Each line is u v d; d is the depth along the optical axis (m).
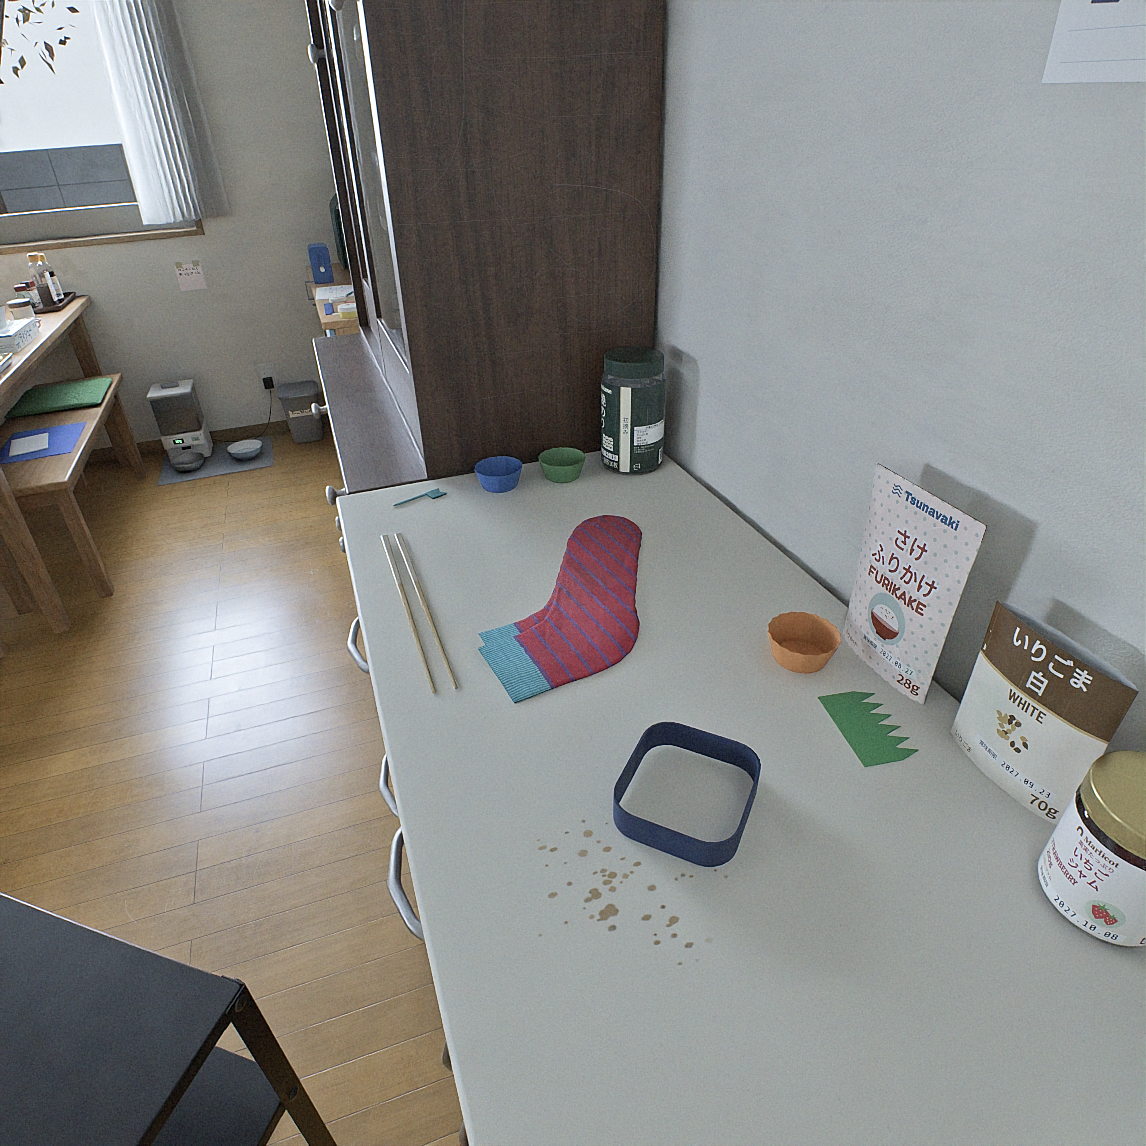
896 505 0.526
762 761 0.501
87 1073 0.613
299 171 2.829
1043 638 0.423
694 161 0.753
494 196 0.763
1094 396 0.409
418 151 0.716
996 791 0.472
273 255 2.947
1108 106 0.366
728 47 0.657
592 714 0.545
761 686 0.566
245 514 2.646
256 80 2.630
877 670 0.574
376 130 0.725
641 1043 0.349
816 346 0.634
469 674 0.587
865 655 0.583
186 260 2.845
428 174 0.730
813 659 0.560
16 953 0.706
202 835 1.456
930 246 0.495
